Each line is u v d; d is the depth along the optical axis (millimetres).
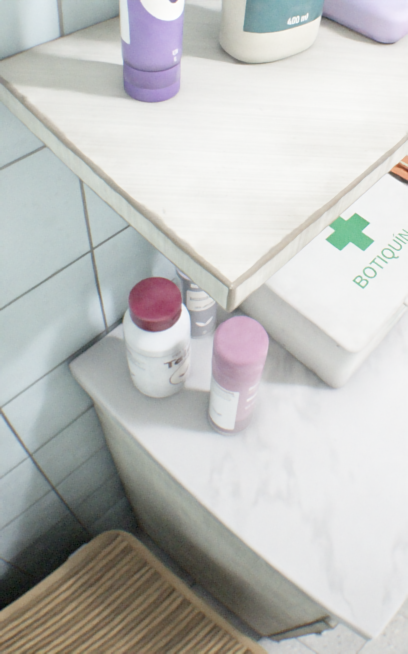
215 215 269
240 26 359
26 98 310
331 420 575
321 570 450
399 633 1019
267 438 547
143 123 312
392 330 679
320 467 532
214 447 530
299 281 597
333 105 358
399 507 509
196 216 266
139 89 321
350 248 646
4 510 606
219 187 284
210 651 567
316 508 498
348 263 628
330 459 540
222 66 371
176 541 854
